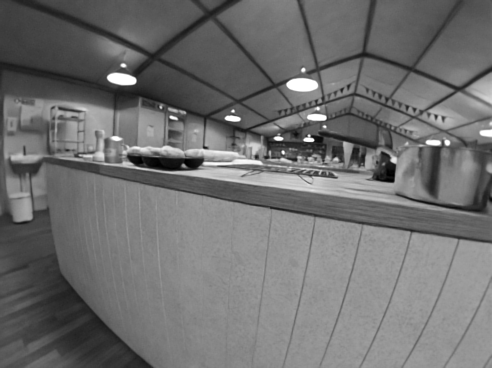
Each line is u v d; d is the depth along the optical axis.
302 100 6.466
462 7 1.498
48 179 1.032
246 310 0.408
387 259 0.273
